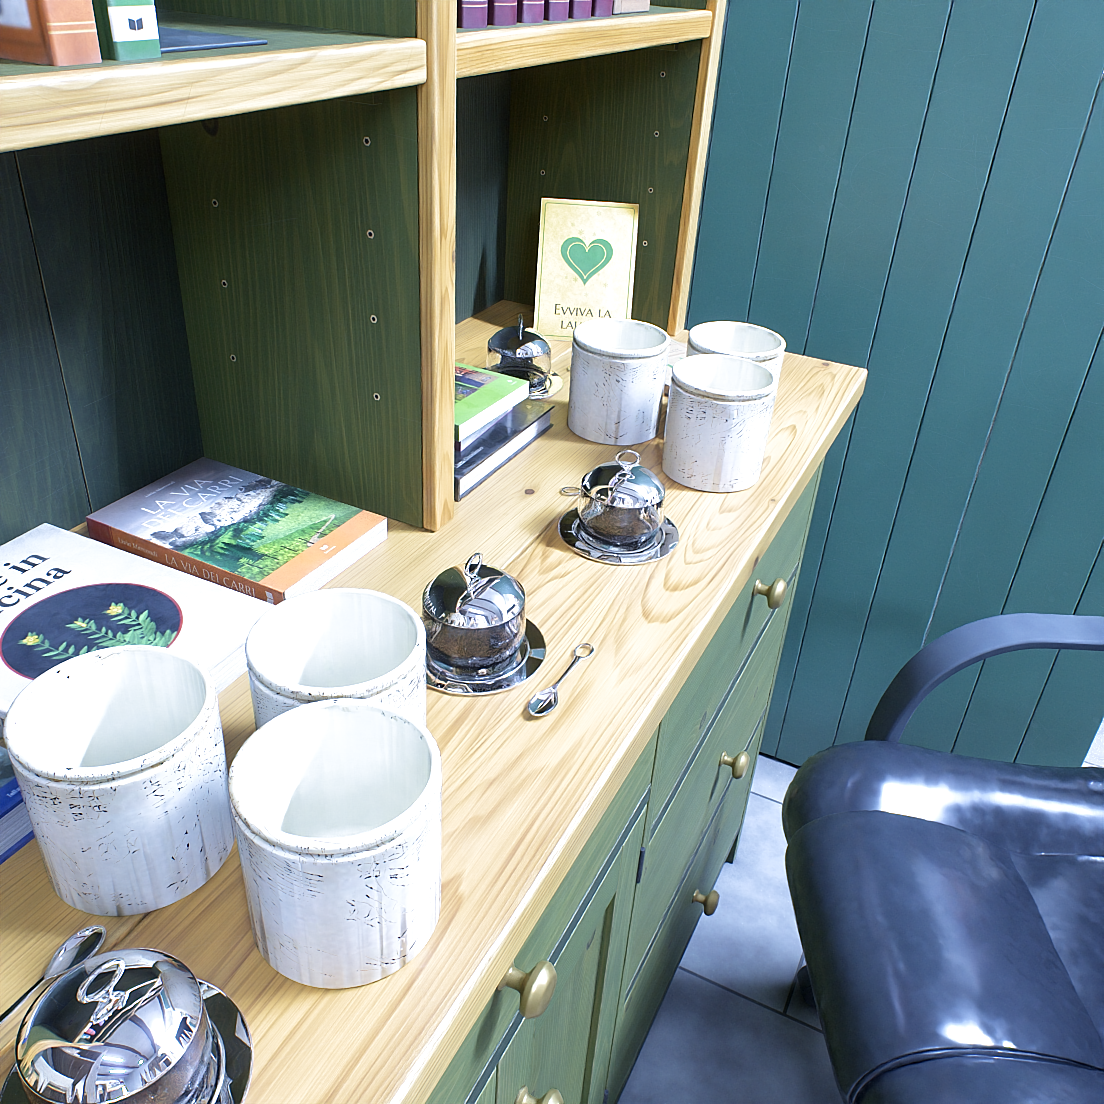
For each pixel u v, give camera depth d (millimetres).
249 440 885
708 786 1166
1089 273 1272
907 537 1544
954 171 1289
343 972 467
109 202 752
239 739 614
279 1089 432
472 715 644
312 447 854
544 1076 839
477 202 1234
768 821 1732
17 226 690
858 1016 847
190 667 520
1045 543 1453
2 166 668
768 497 922
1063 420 1366
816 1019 1417
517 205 1296
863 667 1684
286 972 474
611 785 620
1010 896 969
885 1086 806
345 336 783
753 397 877
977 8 1199
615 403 972
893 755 1078
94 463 809
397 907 459
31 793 464
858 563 1601
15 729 475
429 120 667
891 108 1289
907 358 1422
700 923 1544
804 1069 1352
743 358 945
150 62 474
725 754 1191
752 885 1612
